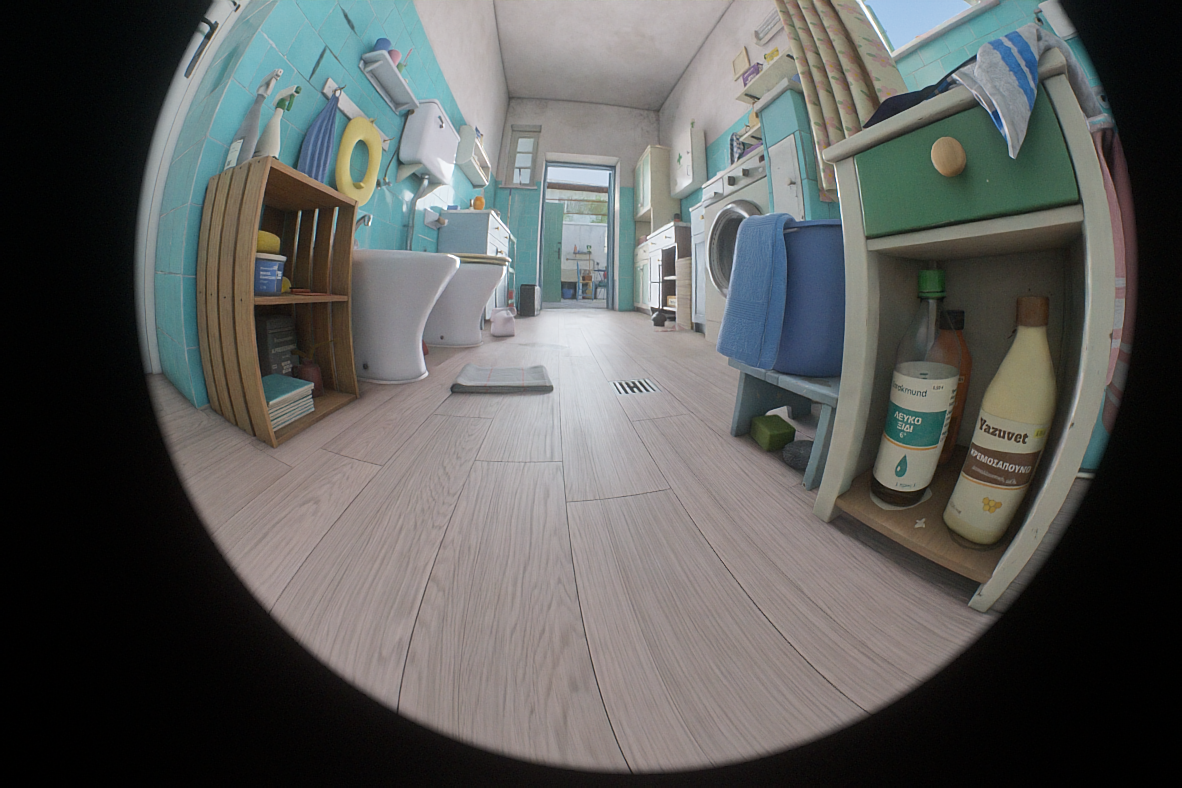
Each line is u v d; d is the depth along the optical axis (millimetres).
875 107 518
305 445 234
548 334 1772
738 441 484
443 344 1196
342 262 493
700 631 119
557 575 187
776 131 790
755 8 1656
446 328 1211
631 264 3806
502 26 2171
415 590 112
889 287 274
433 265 697
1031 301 88
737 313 427
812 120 616
